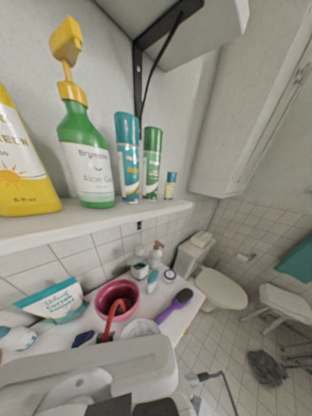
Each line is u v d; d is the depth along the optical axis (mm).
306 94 642
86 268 418
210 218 1286
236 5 160
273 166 831
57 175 242
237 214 1110
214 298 933
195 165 547
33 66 167
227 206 1141
